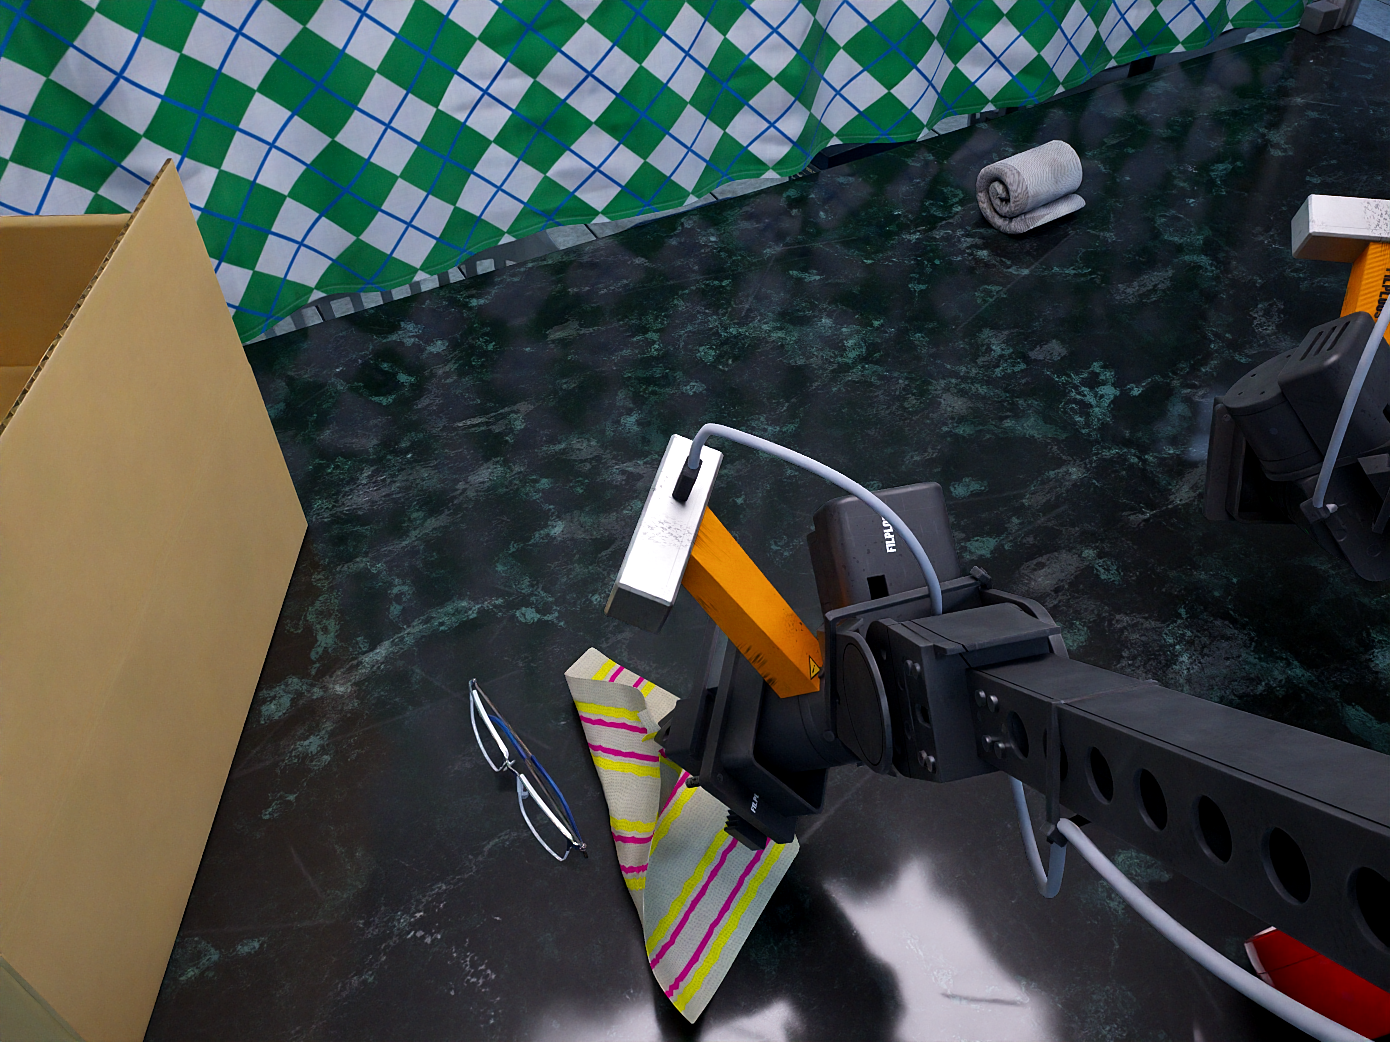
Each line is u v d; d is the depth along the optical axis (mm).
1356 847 226
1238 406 612
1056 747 351
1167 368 986
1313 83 1331
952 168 1220
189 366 683
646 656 788
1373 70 1350
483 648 796
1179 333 1019
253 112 950
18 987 517
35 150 883
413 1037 618
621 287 1085
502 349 1025
